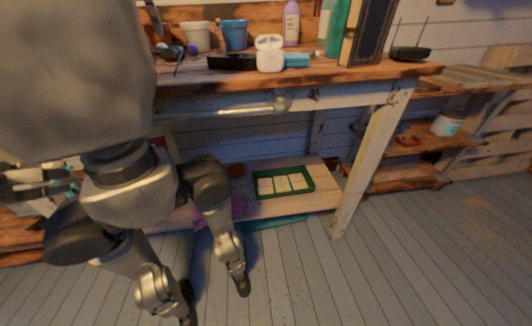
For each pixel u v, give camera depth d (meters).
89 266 0.889
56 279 0.848
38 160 0.194
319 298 0.757
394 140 0.967
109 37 0.168
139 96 0.207
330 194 0.880
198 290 0.794
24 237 0.736
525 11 0.857
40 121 0.176
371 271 0.828
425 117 1.173
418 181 1.121
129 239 0.400
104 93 0.188
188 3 0.685
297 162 1.079
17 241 0.723
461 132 1.005
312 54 0.487
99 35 0.164
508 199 1.109
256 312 0.728
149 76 0.205
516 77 0.750
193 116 0.371
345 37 0.395
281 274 0.832
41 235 0.740
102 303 0.769
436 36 0.874
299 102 0.450
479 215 1.031
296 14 0.652
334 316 0.710
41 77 0.160
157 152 0.335
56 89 0.169
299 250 0.913
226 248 0.550
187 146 1.073
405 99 0.479
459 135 0.982
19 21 0.138
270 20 0.729
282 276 0.825
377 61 0.418
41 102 0.169
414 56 0.406
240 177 0.996
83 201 0.252
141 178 0.277
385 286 0.782
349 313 0.716
